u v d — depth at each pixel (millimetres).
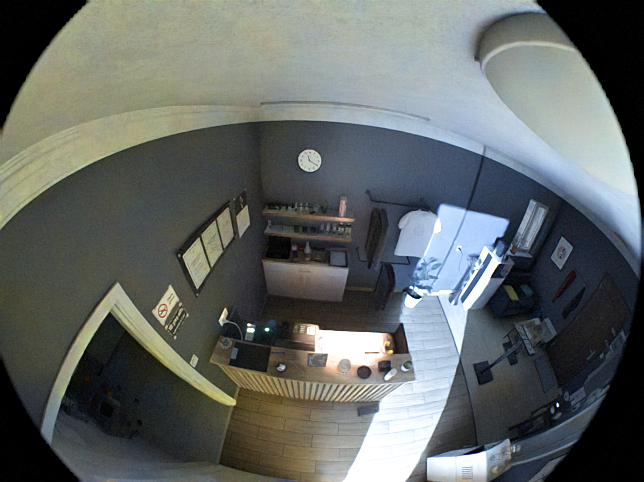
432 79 276
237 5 85
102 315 458
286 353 1464
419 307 3026
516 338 1999
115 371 1559
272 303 3085
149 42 93
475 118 494
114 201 533
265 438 1438
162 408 1431
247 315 2302
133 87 214
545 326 1738
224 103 936
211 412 1588
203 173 1191
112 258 547
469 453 665
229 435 1396
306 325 1818
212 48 180
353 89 595
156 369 1852
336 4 94
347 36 172
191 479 474
